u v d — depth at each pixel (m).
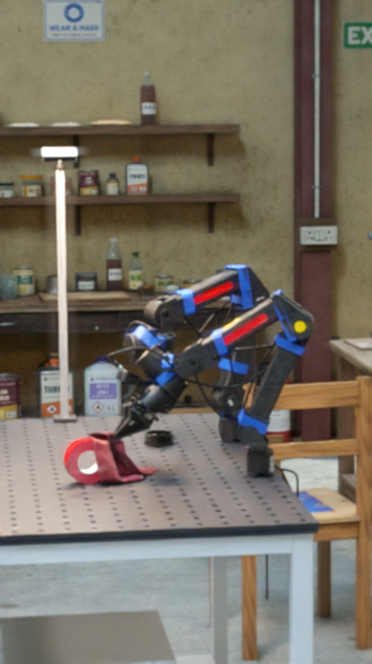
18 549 3.352
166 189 8.647
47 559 3.362
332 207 8.770
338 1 8.633
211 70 8.596
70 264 8.634
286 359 3.782
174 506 3.558
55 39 8.475
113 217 8.631
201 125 8.414
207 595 6.074
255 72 8.626
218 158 8.660
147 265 8.686
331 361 8.877
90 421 4.517
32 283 8.458
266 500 3.604
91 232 8.627
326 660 5.357
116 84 8.544
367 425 5.361
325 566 5.779
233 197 8.482
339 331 8.862
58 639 3.865
